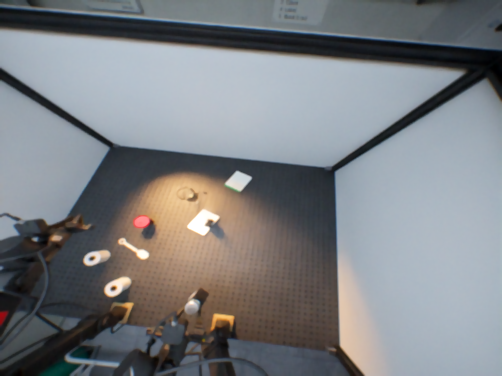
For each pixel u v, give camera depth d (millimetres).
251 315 660
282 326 649
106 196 844
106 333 1203
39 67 487
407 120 496
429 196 420
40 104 626
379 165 609
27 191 640
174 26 328
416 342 387
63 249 741
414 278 418
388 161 571
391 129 547
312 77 421
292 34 328
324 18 680
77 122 746
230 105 550
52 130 681
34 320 1047
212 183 886
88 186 864
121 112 655
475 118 359
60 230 478
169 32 337
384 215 545
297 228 801
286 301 682
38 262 394
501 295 279
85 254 735
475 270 315
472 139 357
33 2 738
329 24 697
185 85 491
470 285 318
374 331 499
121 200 837
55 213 750
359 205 675
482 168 333
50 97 615
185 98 542
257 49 349
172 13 720
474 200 336
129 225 789
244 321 652
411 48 317
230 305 672
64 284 688
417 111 467
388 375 435
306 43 328
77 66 469
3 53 455
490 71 327
